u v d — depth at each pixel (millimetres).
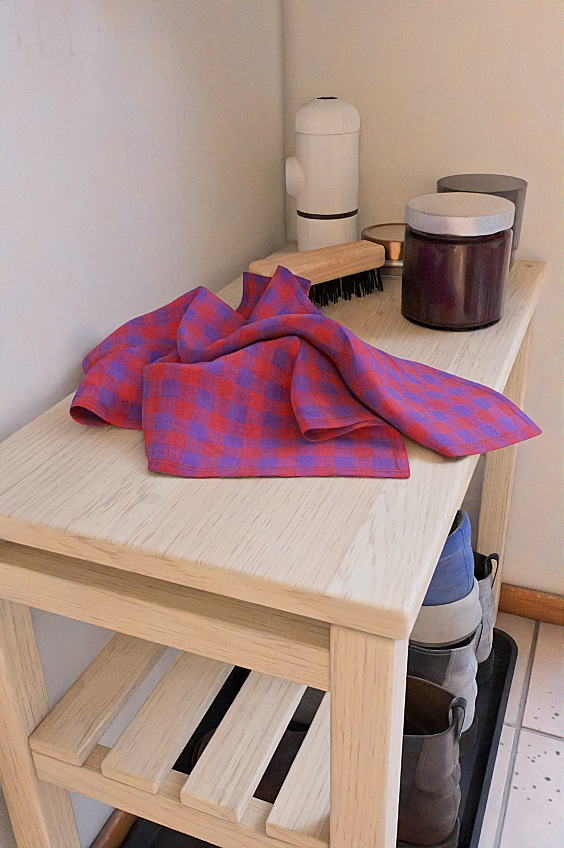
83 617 452
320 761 510
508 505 921
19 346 533
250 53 778
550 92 769
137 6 596
